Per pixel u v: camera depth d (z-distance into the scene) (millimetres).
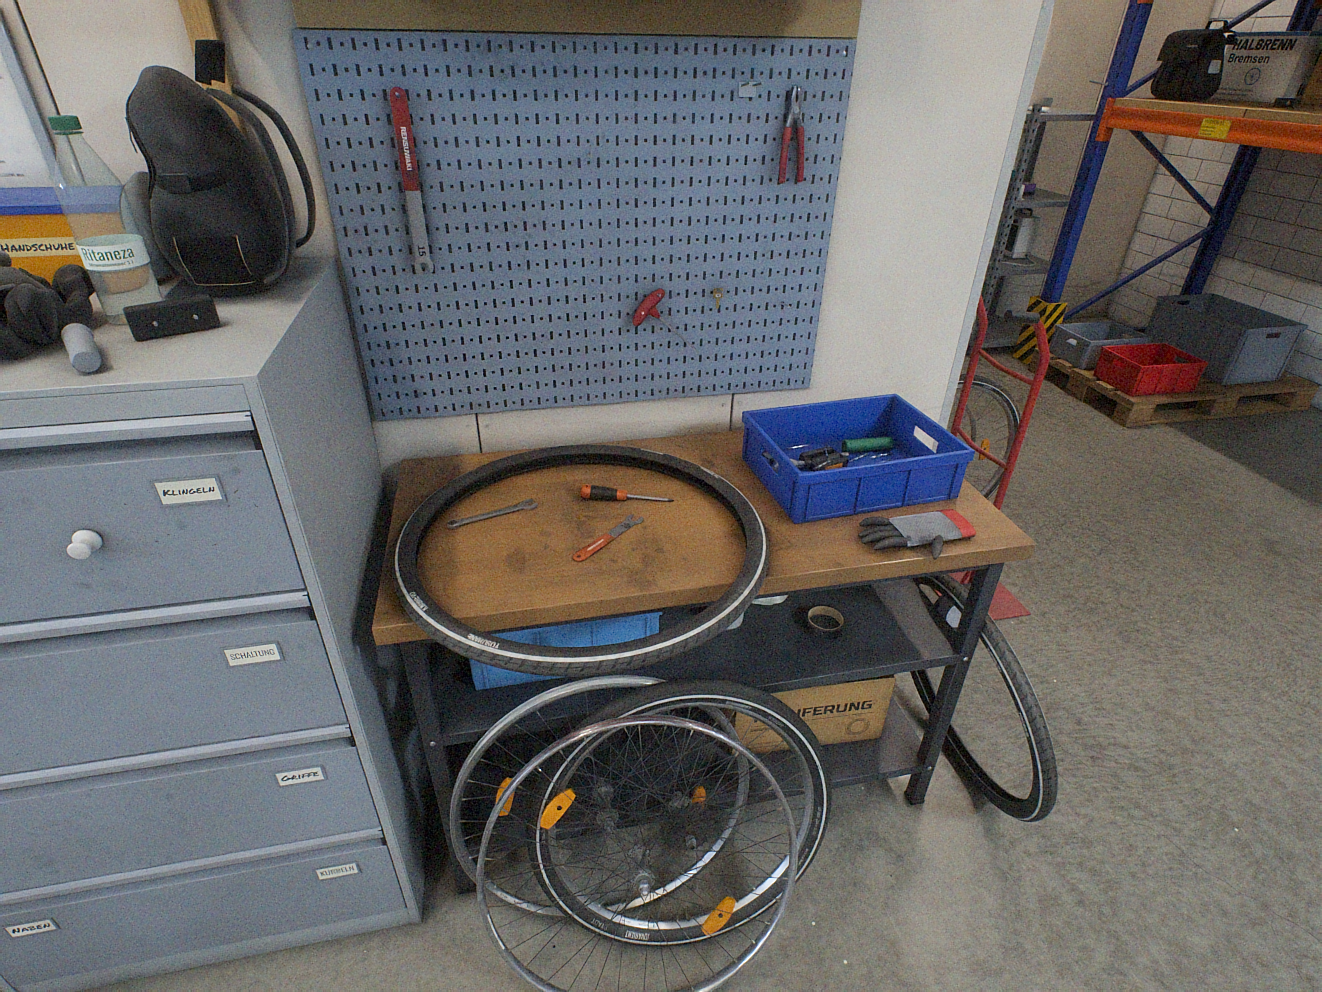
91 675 1088
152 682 1118
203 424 926
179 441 960
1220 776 1959
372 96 1285
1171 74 3584
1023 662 2316
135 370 916
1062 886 1695
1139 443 3633
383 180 1358
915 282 1720
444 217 1413
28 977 1420
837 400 1681
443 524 1436
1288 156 4036
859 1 1370
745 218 1539
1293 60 3423
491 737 1381
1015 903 1659
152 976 1507
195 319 1032
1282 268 4125
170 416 919
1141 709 2156
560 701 1401
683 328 1640
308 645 1144
